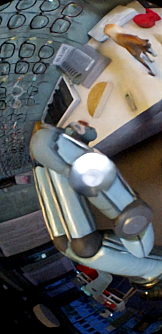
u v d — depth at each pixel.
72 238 0.052
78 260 0.050
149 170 0.977
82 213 0.055
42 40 0.216
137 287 0.071
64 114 0.507
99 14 0.111
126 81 0.249
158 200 0.937
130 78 0.235
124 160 1.204
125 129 0.371
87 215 0.055
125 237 0.051
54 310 1.960
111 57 0.243
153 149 0.895
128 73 0.232
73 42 0.267
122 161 1.230
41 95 0.558
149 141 0.909
